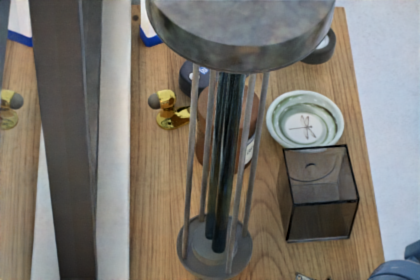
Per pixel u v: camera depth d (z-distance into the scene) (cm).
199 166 131.4
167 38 87.2
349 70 142.0
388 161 183.4
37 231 121.1
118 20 141.3
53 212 104.7
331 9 87.1
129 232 125.2
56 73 88.8
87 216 105.4
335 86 140.2
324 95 139.1
